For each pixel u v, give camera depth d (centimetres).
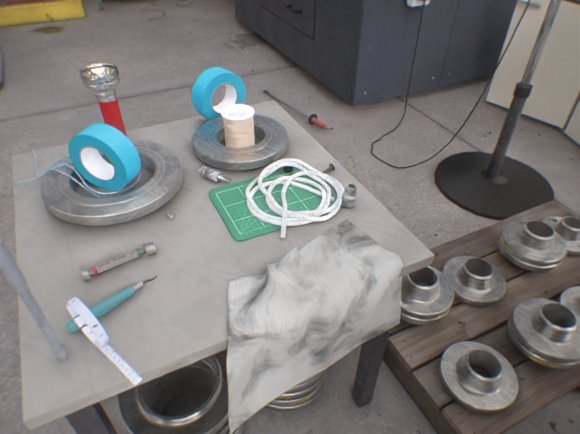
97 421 68.4
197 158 103.3
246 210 88.6
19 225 84.8
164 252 79.7
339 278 74.1
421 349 118.7
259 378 79.1
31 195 91.9
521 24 223.6
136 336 66.2
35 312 55.7
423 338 121.4
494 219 176.9
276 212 87.4
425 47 233.1
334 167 99.0
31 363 62.6
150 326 67.6
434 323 125.2
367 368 104.9
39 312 56.3
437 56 240.7
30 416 56.9
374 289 74.8
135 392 100.9
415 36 225.7
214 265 77.4
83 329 65.9
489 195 183.6
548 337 109.9
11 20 348.7
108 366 62.4
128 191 93.4
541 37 150.9
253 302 70.8
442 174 196.9
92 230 84.0
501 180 187.9
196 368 113.7
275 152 99.9
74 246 80.6
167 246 80.9
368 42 214.7
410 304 118.5
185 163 101.7
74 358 63.3
